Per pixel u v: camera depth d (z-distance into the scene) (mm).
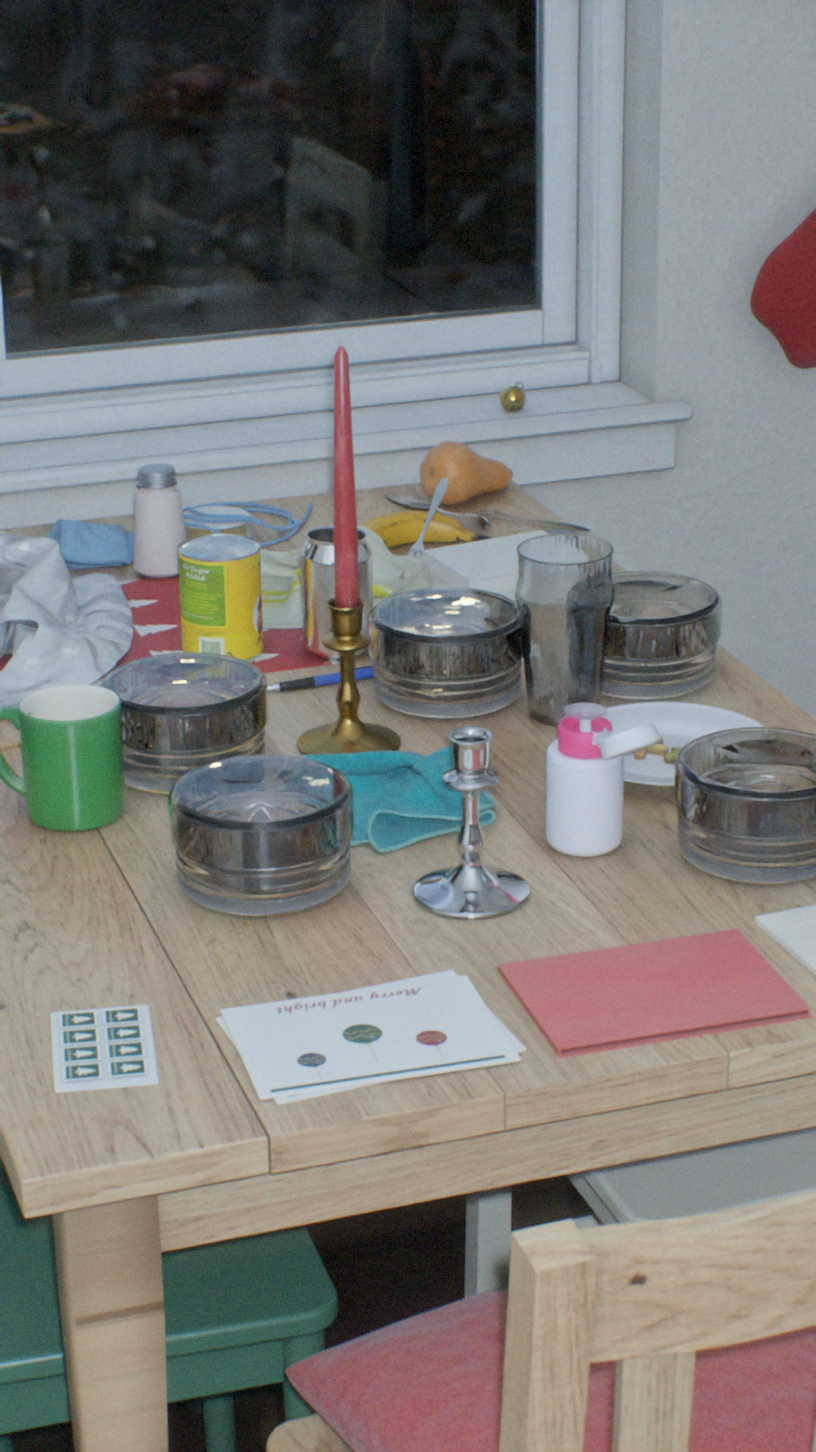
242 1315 2066
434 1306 2863
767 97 3046
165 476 2710
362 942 1988
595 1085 1804
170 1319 2062
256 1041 1846
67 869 2111
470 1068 1811
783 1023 1866
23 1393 2042
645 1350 1421
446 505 2954
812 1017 1873
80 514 2953
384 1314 2851
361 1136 1760
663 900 2046
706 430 3172
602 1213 2303
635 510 3180
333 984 1928
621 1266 1399
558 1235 1394
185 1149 1724
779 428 3202
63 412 3022
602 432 3118
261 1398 2720
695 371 3140
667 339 3114
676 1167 2253
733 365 3153
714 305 3117
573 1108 1805
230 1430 2569
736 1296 1421
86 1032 1865
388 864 2111
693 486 3193
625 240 3155
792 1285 1431
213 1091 1791
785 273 3078
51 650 2472
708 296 3111
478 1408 1762
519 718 2385
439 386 3154
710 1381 1772
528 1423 1417
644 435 3136
